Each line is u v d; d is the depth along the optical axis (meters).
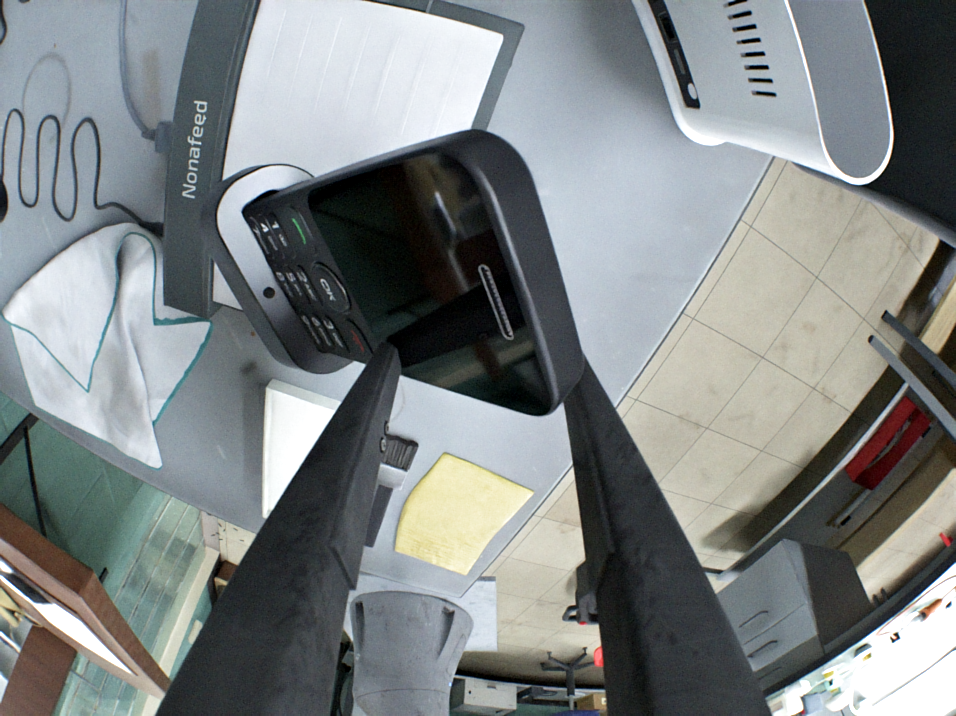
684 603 0.054
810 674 0.843
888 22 0.217
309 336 0.156
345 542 0.069
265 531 0.065
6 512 0.288
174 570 1.970
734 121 0.150
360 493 0.080
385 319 0.109
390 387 0.107
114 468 0.786
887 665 0.902
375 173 0.076
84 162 0.223
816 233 0.976
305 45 0.167
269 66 0.171
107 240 0.238
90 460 0.676
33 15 0.142
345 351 0.140
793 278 1.056
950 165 0.177
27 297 0.275
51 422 0.379
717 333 1.167
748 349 1.188
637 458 0.080
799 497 1.555
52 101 0.191
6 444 0.399
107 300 0.283
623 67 0.198
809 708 0.985
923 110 0.199
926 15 0.162
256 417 0.342
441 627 0.709
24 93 0.181
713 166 0.223
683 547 0.062
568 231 0.252
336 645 0.063
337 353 0.148
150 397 0.338
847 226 0.950
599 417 0.090
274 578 0.057
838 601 1.060
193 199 0.206
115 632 0.368
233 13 0.152
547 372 0.081
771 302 1.102
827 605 1.027
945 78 0.164
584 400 0.095
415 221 0.078
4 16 0.130
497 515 0.385
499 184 0.064
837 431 1.353
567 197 0.241
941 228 0.197
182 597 1.663
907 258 0.964
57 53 0.170
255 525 0.428
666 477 1.481
